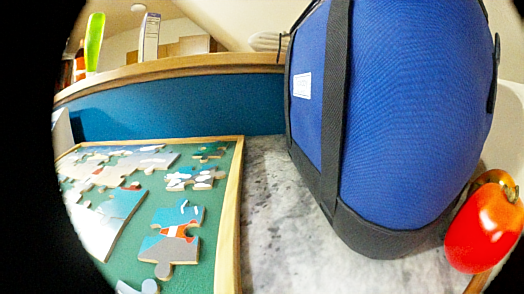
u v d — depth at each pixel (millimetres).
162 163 156
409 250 68
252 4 458
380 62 57
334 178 94
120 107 210
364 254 78
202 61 230
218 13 813
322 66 103
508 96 86
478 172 137
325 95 94
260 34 298
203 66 241
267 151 258
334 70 82
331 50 83
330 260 81
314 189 137
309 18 128
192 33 2391
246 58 254
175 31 2241
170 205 99
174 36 2267
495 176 61
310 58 121
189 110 276
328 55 87
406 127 53
